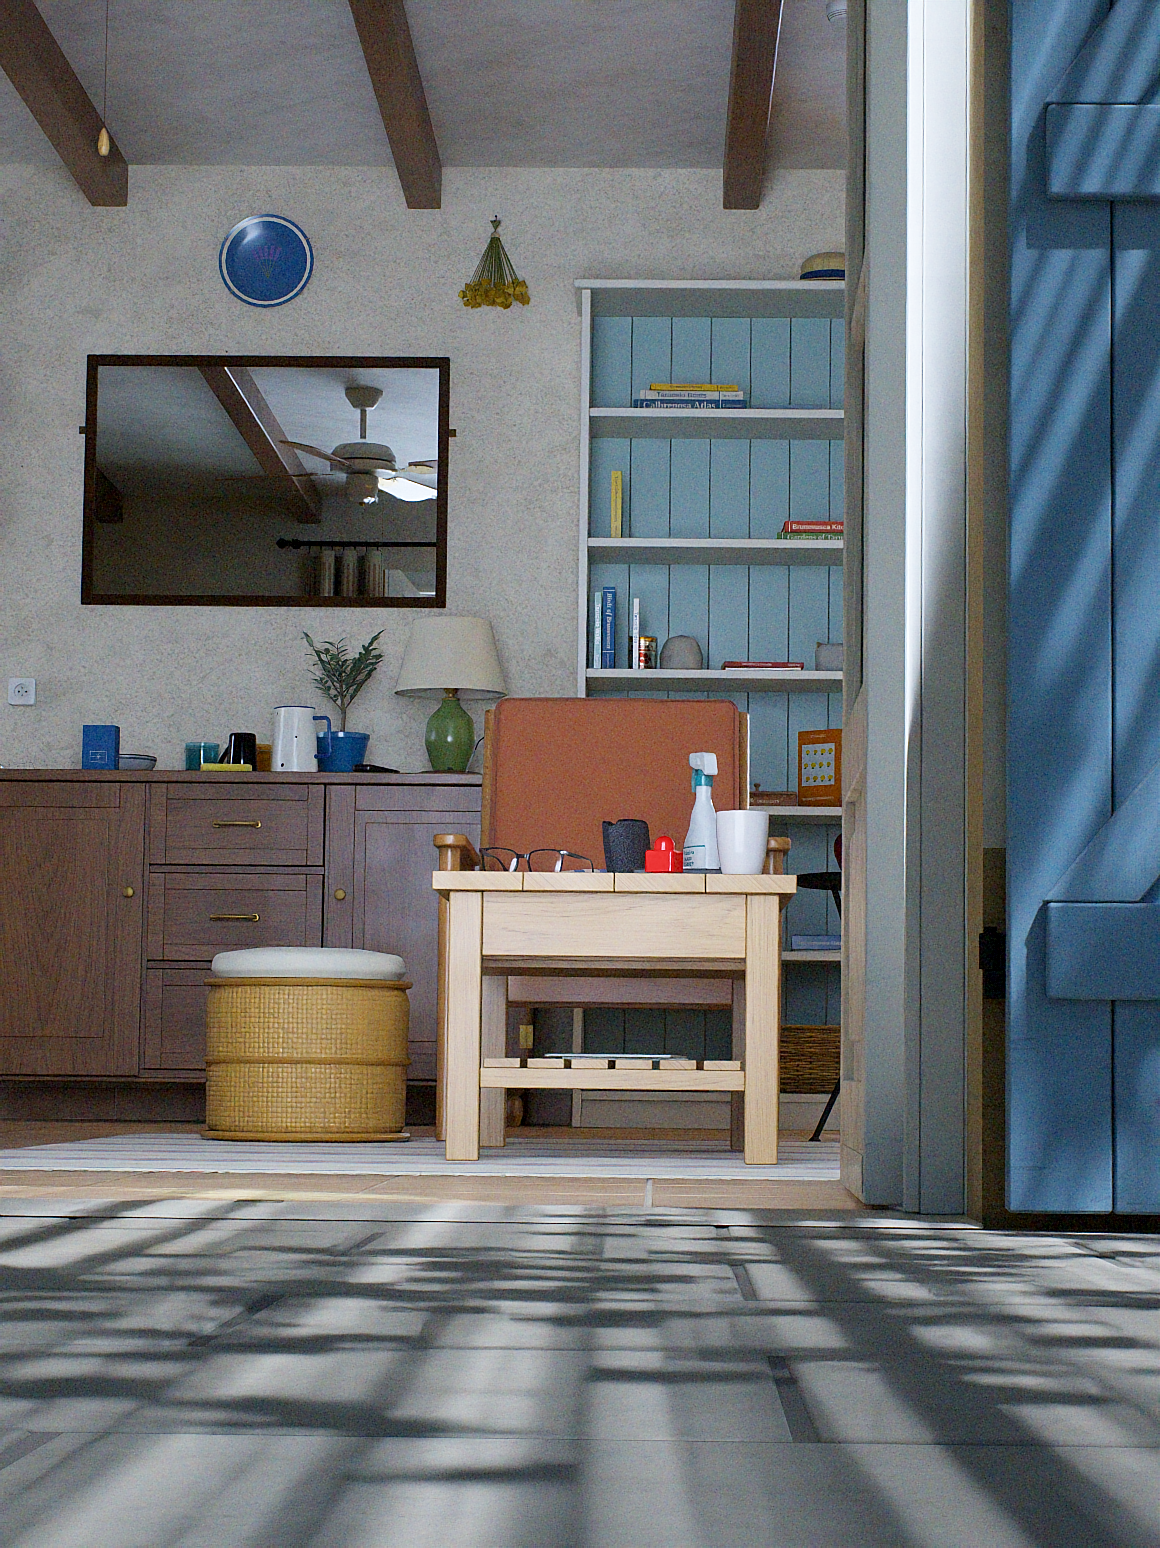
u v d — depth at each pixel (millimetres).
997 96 3253
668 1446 1304
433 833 8161
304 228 8769
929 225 3422
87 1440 1300
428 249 8757
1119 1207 3102
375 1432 1343
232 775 8167
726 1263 2528
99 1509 1095
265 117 8336
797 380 8683
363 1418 1392
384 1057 6121
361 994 6093
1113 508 3163
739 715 7091
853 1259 2620
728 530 8652
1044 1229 3158
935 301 3415
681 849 6876
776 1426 1386
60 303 8765
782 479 8661
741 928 5057
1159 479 3161
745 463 8667
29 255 8779
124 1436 1316
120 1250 2611
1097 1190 3104
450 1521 1076
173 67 7927
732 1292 2196
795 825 8582
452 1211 3271
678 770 6944
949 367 3409
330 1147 5755
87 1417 1380
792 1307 2083
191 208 8780
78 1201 3396
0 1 7099
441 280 8749
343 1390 1506
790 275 8730
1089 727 3142
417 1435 1341
